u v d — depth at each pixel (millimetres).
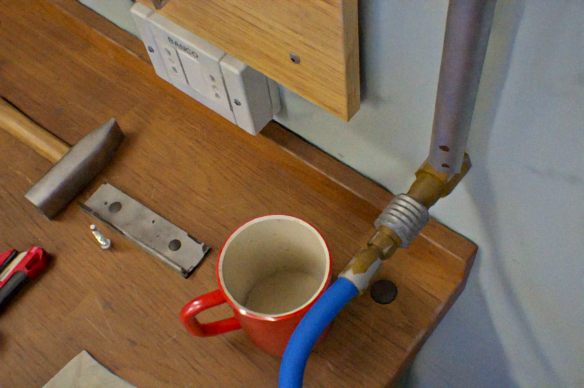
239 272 519
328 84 434
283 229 502
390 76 436
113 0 643
